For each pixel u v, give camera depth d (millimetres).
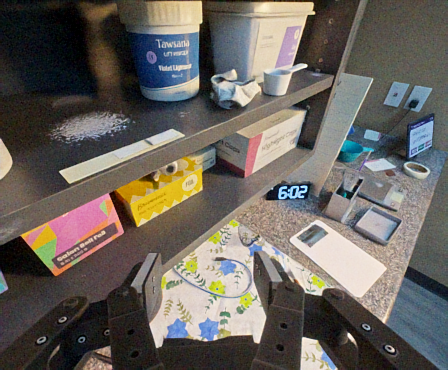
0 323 258
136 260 322
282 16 357
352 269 643
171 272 632
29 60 340
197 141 258
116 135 246
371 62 1208
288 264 646
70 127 259
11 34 315
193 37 294
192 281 613
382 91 1232
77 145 228
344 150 1140
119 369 60
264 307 120
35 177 187
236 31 349
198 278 619
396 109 1227
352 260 665
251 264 654
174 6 255
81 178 187
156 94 320
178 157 248
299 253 686
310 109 522
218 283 609
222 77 356
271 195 848
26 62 338
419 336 1335
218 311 555
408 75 1132
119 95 346
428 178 987
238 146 443
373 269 644
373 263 659
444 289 1481
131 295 98
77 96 340
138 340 69
